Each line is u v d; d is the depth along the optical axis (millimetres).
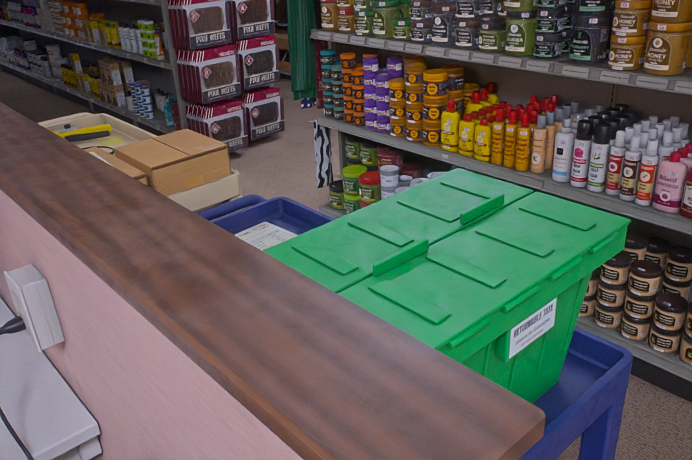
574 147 2051
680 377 2012
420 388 438
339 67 2808
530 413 411
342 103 2879
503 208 873
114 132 2175
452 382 442
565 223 817
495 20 2179
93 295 749
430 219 853
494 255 756
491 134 2300
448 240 797
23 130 1065
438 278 717
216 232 675
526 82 2561
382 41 2510
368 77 2670
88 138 2084
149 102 4739
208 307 545
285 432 421
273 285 571
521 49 2069
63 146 974
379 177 2881
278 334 504
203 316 533
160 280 591
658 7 1702
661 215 1891
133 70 5424
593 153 2003
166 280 590
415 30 2368
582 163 2049
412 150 2585
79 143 2085
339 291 708
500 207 877
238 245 645
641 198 1928
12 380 1093
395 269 740
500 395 427
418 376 449
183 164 1549
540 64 2018
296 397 437
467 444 390
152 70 5142
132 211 737
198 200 1585
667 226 1877
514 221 834
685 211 1844
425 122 2504
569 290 816
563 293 806
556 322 830
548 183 2153
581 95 2400
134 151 1604
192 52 3902
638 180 1924
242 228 1463
